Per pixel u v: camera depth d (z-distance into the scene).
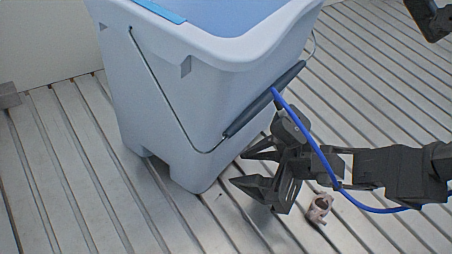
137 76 0.508
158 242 0.573
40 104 0.746
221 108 0.456
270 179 0.541
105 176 0.644
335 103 0.831
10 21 0.658
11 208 0.588
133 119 0.601
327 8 1.124
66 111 0.740
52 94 0.785
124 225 0.586
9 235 0.522
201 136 0.501
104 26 0.464
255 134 0.703
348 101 0.841
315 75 0.903
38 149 0.670
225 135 0.497
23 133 0.692
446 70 0.958
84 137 0.699
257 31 0.382
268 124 0.751
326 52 0.973
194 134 0.506
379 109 0.833
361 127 0.786
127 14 0.396
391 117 0.816
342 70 0.917
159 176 0.655
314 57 0.951
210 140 0.508
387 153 0.454
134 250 0.560
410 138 0.777
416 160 0.416
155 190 0.634
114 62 0.525
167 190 0.638
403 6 1.178
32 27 0.686
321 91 0.855
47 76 0.773
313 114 0.799
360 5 1.162
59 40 0.733
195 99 0.453
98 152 0.678
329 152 0.506
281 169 0.547
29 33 0.691
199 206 0.621
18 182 0.621
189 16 0.694
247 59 0.351
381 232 0.629
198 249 0.583
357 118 0.804
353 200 0.472
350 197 0.474
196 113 0.471
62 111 0.755
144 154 0.672
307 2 0.437
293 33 0.513
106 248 0.558
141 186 0.637
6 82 0.729
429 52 1.009
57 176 0.636
